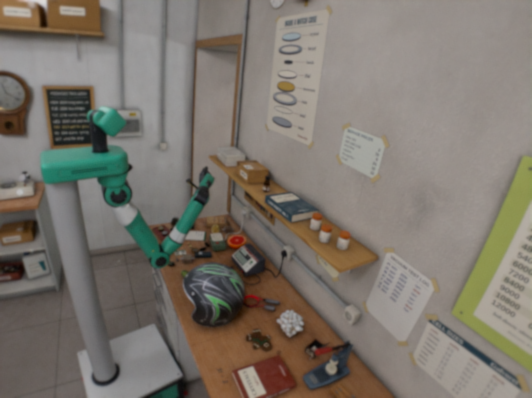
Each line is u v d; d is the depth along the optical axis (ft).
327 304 4.493
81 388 5.549
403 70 2.927
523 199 2.064
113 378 4.940
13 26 5.713
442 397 2.838
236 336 4.100
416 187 2.975
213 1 7.194
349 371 3.646
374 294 3.620
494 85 2.193
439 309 2.836
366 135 3.492
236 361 3.711
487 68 2.220
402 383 3.303
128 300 8.070
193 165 10.110
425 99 2.760
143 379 5.045
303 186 4.744
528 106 2.003
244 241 6.131
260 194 4.875
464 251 2.572
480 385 2.478
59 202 3.407
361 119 3.533
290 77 4.695
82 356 5.262
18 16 5.762
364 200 3.646
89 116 3.456
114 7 7.261
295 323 4.163
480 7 2.186
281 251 5.163
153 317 7.640
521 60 1.999
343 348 3.592
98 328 4.388
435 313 2.879
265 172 5.321
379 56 3.164
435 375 2.901
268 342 4.019
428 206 2.872
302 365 3.746
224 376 3.487
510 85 2.091
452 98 2.520
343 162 3.894
